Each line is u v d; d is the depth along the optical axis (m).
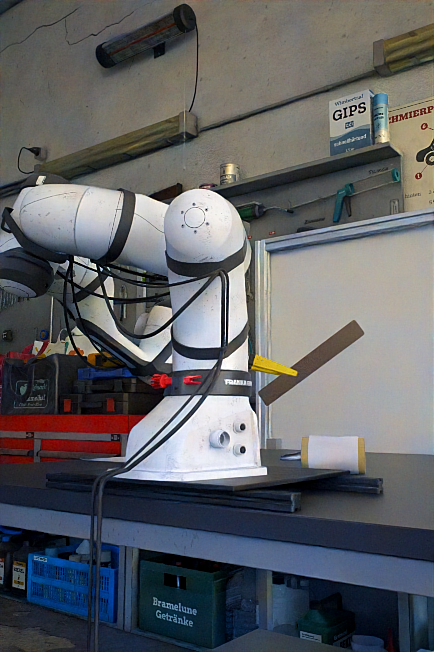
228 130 3.345
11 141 4.516
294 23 3.169
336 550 0.663
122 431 2.932
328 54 3.031
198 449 0.825
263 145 3.198
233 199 3.235
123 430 2.929
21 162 4.420
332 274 2.152
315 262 2.196
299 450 2.104
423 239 1.978
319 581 2.741
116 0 4.004
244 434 0.885
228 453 0.861
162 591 2.724
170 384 0.897
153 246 0.983
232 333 0.906
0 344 4.273
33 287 1.055
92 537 0.770
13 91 4.575
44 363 3.316
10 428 3.428
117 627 2.817
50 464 1.422
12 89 4.587
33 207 0.974
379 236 2.066
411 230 2.004
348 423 2.058
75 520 0.899
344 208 2.855
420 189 2.685
